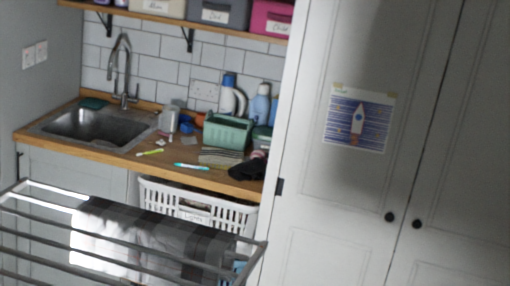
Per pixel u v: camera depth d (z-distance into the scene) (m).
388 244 2.543
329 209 2.574
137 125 3.369
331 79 2.361
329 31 2.290
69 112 3.402
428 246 2.485
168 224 1.643
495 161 2.265
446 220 2.418
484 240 2.395
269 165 2.587
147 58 3.379
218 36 3.194
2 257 3.367
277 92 3.203
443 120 2.274
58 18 3.210
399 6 2.173
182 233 1.609
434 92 2.247
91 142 3.299
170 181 3.237
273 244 2.730
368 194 2.490
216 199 2.931
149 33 3.318
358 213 2.536
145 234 1.621
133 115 3.419
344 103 2.380
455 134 2.275
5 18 2.839
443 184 2.367
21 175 3.249
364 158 2.438
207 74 3.297
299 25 2.319
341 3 2.238
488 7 2.071
